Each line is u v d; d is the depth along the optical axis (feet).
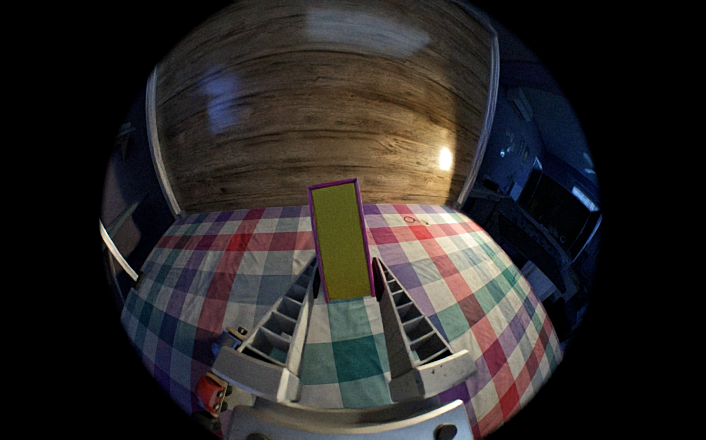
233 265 0.702
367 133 1.024
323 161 1.113
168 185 0.689
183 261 0.584
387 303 0.215
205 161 0.791
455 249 1.017
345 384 0.333
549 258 1.253
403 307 0.191
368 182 1.316
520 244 1.653
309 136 0.959
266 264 0.764
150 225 1.030
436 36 0.378
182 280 0.478
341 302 0.648
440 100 0.853
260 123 0.790
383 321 0.217
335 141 1.026
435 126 1.028
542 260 1.231
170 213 1.704
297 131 0.912
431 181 1.426
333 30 0.398
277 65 0.526
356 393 0.301
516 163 4.470
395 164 1.241
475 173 1.332
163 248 0.571
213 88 0.436
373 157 1.167
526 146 3.678
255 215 1.142
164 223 1.494
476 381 0.229
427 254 0.958
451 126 1.028
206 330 0.344
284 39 0.377
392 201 1.507
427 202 1.611
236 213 1.138
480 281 0.744
